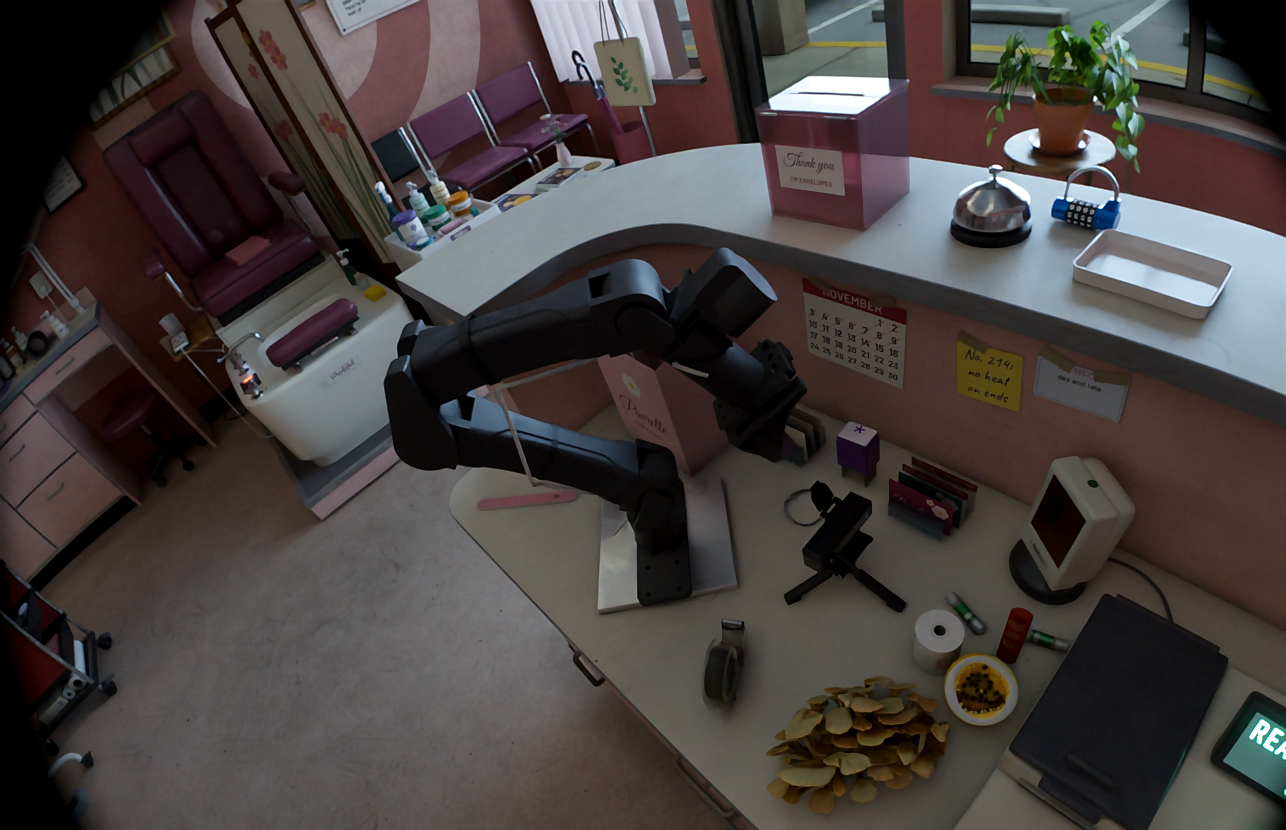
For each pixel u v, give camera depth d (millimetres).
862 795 541
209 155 2369
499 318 560
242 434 2962
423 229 2267
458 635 1775
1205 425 496
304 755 1622
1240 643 553
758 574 766
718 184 859
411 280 915
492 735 1535
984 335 623
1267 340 429
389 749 1576
